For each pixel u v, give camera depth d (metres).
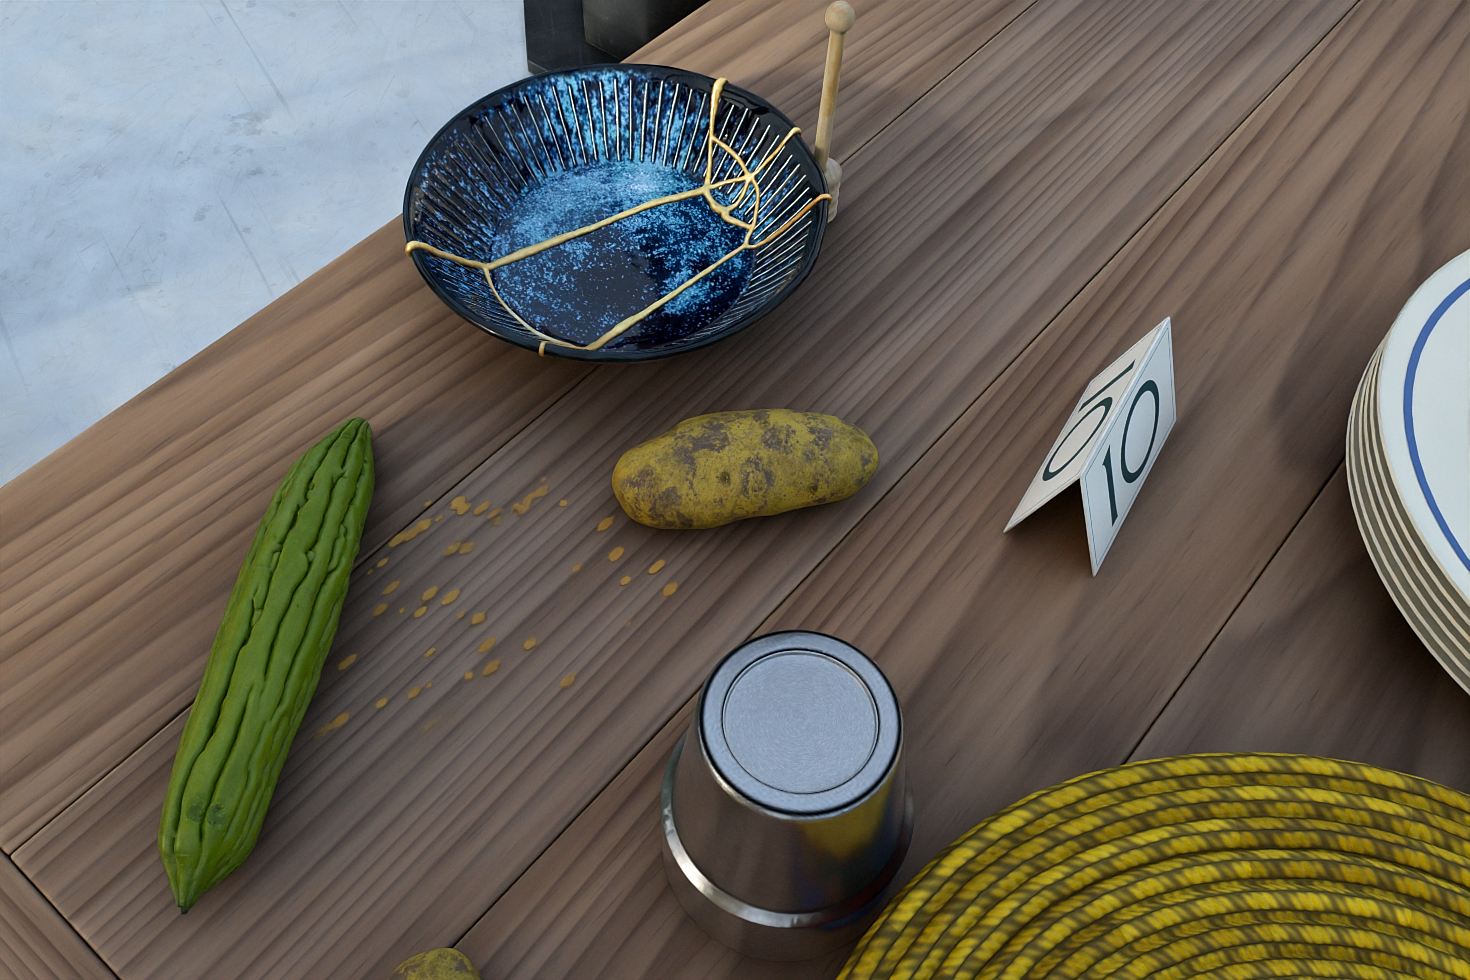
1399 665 0.495
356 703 0.474
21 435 0.696
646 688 0.481
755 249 0.594
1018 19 0.715
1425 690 0.489
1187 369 0.576
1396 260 0.618
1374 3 0.732
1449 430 0.499
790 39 0.700
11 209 0.791
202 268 0.768
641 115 0.621
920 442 0.549
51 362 0.724
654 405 0.556
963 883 0.394
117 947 0.424
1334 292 0.605
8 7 0.900
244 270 0.768
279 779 0.457
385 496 0.526
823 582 0.509
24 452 0.690
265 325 0.576
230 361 0.563
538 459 0.538
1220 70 0.695
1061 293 0.600
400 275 0.595
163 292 0.756
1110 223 0.627
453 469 0.534
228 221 0.790
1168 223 0.628
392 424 0.547
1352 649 0.498
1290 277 0.609
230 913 0.431
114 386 0.716
